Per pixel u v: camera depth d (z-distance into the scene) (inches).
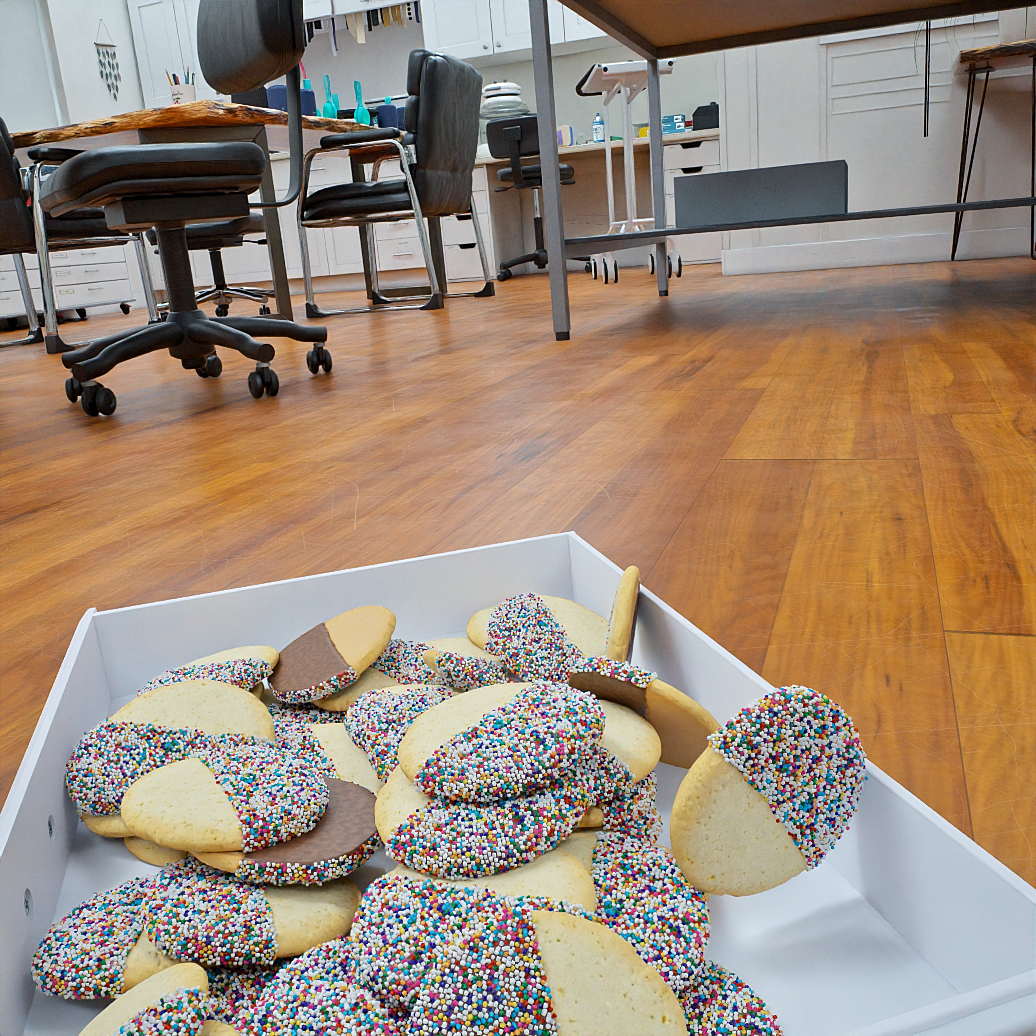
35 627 27.60
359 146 145.60
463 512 35.39
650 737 14.88
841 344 70.22
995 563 25.81
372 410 59.91
